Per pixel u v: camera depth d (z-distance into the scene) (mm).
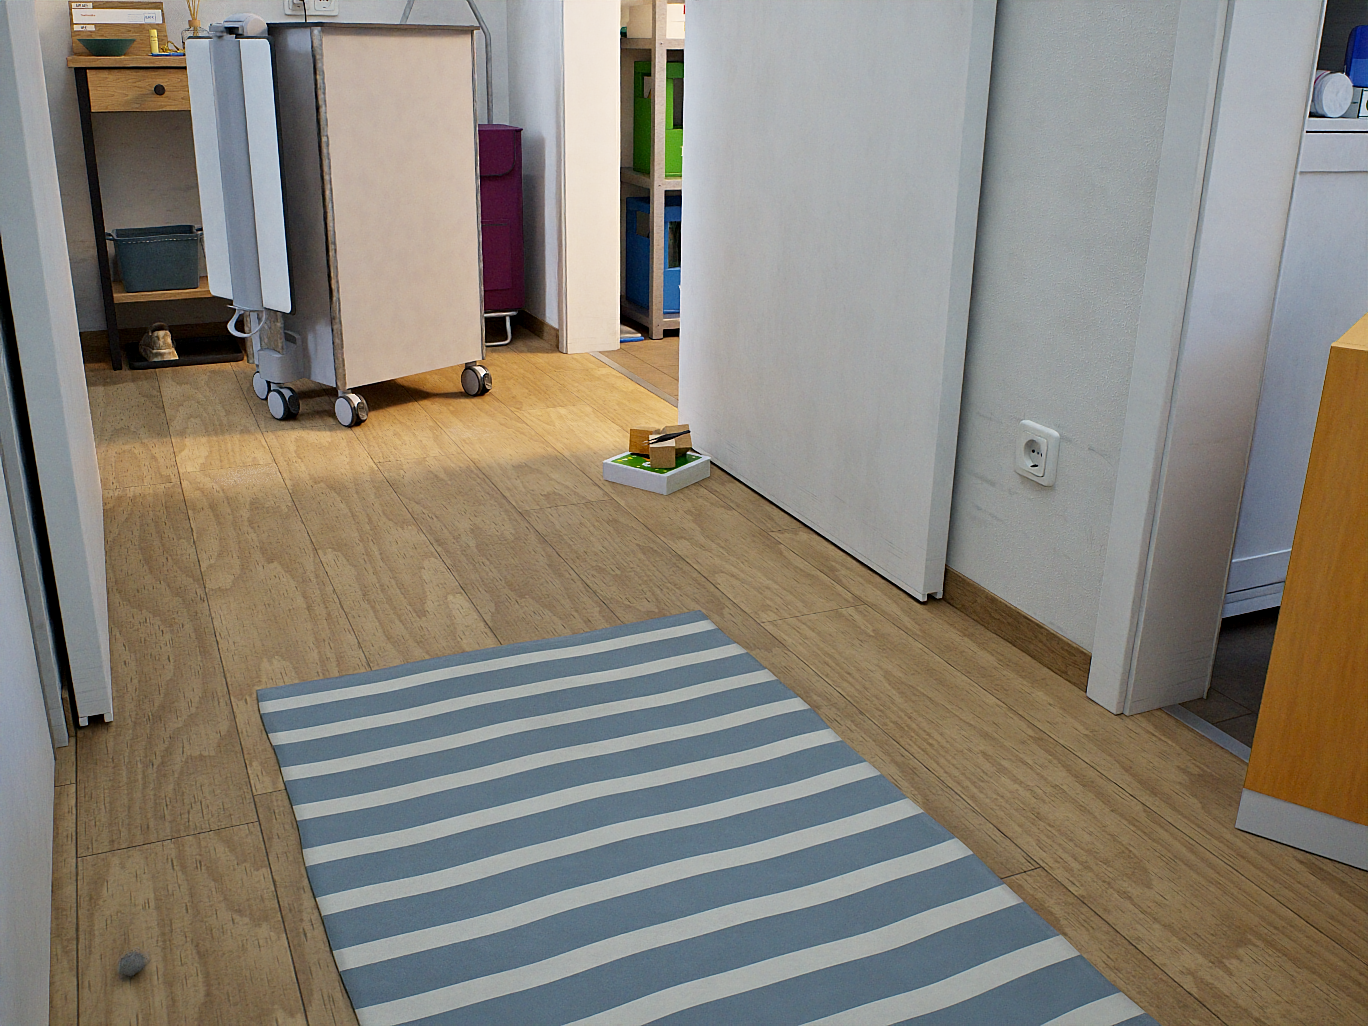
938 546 2003
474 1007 1155
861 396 2113
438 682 1747
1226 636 1939
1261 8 1407
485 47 3664
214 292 2949
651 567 2161
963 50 1750
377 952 1223
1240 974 1218
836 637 1916
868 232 2030
